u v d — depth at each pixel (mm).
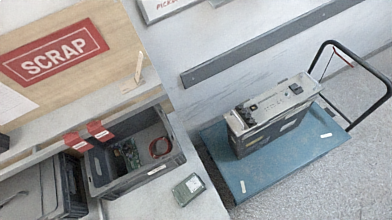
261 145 1211
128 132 1056
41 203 810
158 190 938
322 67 1758
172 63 952
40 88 685
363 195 1493
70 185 923
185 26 831
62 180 861
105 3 578
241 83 1363
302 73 972
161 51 872
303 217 1484
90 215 931
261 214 1535
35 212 799
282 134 1247
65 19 564
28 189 853
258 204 1572
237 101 1534
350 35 1538
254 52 1135
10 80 622
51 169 883
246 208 1571
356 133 1719
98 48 662
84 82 743
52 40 584
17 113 715
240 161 1231
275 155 1216
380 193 1482
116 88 781
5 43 544
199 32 886
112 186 808
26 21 582
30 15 576
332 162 1637
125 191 938
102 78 765
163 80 1011
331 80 2009
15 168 678
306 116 1307
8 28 576
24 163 679
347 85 1955
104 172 961
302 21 1116
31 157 686
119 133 1029
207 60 1036
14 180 885
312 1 1059
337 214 1461
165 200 912
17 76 616
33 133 736
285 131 1225
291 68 1518
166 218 874
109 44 676
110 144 1069
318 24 1241
